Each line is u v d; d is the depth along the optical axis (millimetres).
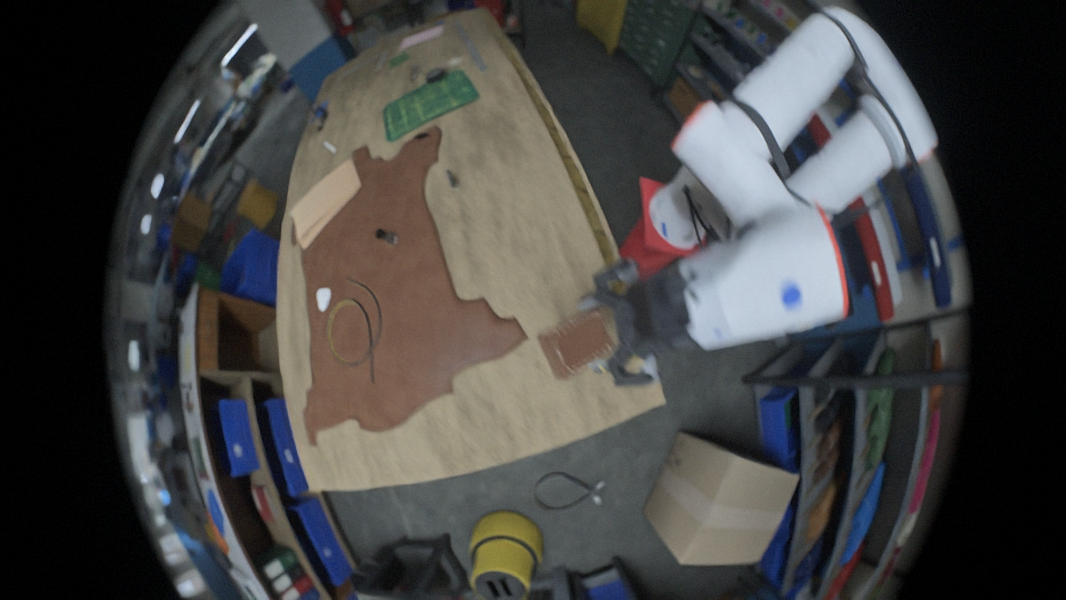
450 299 481
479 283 487
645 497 1227
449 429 454
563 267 491
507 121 540
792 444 978
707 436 1265
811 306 101
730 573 1101
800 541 653
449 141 533
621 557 1174
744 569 1094
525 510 1223
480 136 533
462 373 467
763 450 1119
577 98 1558
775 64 94
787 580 604
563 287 486
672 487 1066
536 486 1224
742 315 148
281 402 1078
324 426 446
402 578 1130
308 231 489
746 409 1280
